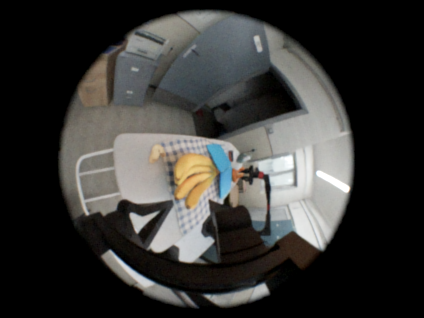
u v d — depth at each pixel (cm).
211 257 63.3
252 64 47.8
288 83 36.2
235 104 207.1
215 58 46.2
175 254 18.7
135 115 71.2
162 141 21.6
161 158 20.6
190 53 35.8
